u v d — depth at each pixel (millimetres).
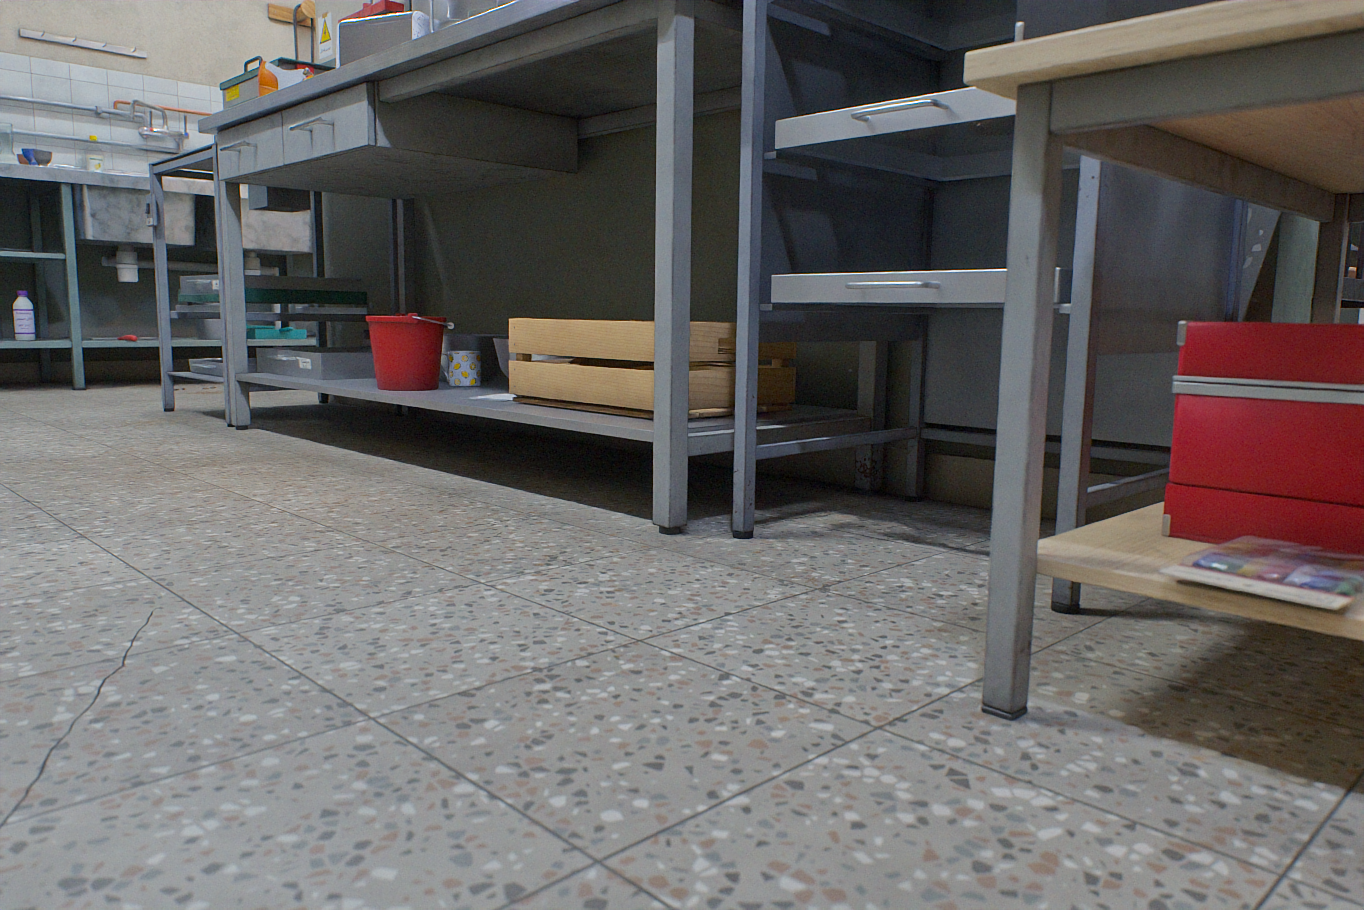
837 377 2017
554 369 1873
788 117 1502
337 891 582
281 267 5177
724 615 1130
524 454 2400
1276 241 1433
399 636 1040
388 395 2146
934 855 630
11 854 616
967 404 1765
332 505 1736
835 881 599
